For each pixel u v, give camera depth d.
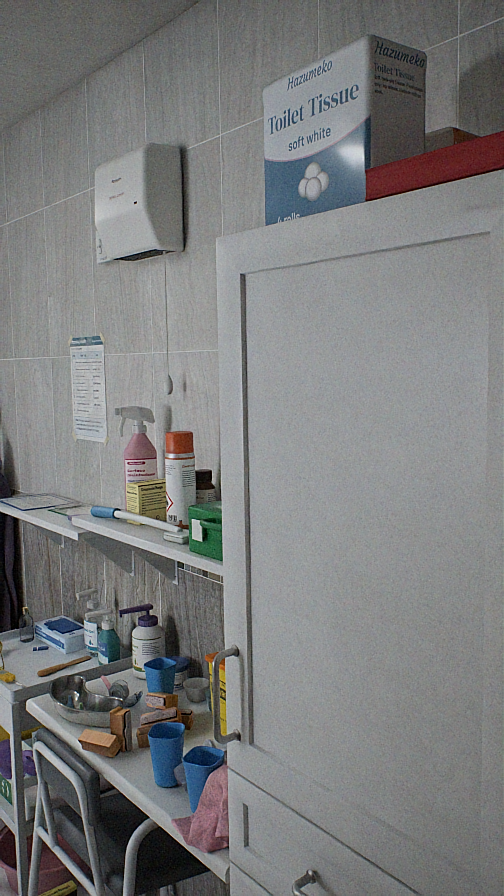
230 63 1.565
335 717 0.953
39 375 2.440
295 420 0.967
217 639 1.771
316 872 1.007
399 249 0.815
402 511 0.841
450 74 1.158
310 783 0.991
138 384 1.958
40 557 2.554
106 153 1.992
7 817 1.912
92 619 2.281
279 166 1.013
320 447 0.935
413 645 0.844
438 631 0.815
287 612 1.010
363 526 0.889
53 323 2.327
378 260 0.839
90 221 2.090
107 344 2.070
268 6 1.462
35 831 1.752
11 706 1.824
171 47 1.724
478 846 0.797
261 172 1.517
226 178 1.606
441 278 0.776
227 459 1.076
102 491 2.164
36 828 1.750
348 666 0.928
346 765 0.945
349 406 0.891
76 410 2.247
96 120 2.019
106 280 2.046
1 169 2.547
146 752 1.522
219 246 1.050
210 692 1.724
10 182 2.497
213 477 1.731
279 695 1.038
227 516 1.087
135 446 1.807
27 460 2.574
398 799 0.881
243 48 1.529
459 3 1.136
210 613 1.785
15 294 2.540
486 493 0.746
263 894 1.093
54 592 2.486
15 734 1.835
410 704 0.855
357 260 0.863
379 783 0.903
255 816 1.104
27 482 2.590
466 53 1.133
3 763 2.100
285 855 1.056
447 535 0.796
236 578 1.082
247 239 1.002
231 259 1.032
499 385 0.725
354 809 0.930
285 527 1.000
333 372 0.907
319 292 0.915
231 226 1.606
